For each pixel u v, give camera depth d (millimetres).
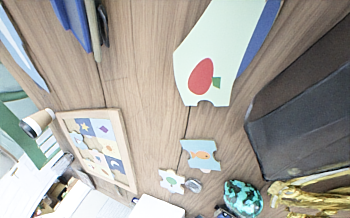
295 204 165
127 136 324
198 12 109
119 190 645
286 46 104
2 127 367
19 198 1683
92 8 123
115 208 1774
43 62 221
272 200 184
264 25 100
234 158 211
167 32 120
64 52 186
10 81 901
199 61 117
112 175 526
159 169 365
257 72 112
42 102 316
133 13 126
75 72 198
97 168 541
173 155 304
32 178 1786
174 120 220
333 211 151
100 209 1779
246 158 190
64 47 182
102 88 206
